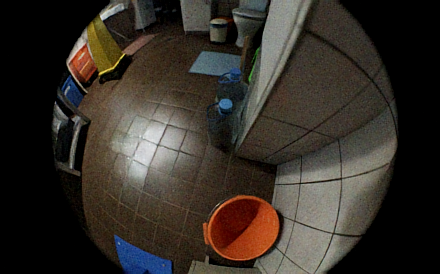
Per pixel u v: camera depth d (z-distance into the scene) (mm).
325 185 272
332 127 232
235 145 720
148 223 485
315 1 52
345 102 156
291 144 376
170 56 1093
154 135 712
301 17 84
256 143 442
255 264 404
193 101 840
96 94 852
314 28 85
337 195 210
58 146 315
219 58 1084
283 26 145
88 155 587
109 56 718
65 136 392
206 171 646
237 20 862
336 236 138
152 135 711
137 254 355
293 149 410
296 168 469
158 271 321
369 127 155
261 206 443
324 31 81
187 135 728
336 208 193
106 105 794
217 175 640
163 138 709
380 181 85
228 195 598
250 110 431
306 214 300
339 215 171
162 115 778
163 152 672
